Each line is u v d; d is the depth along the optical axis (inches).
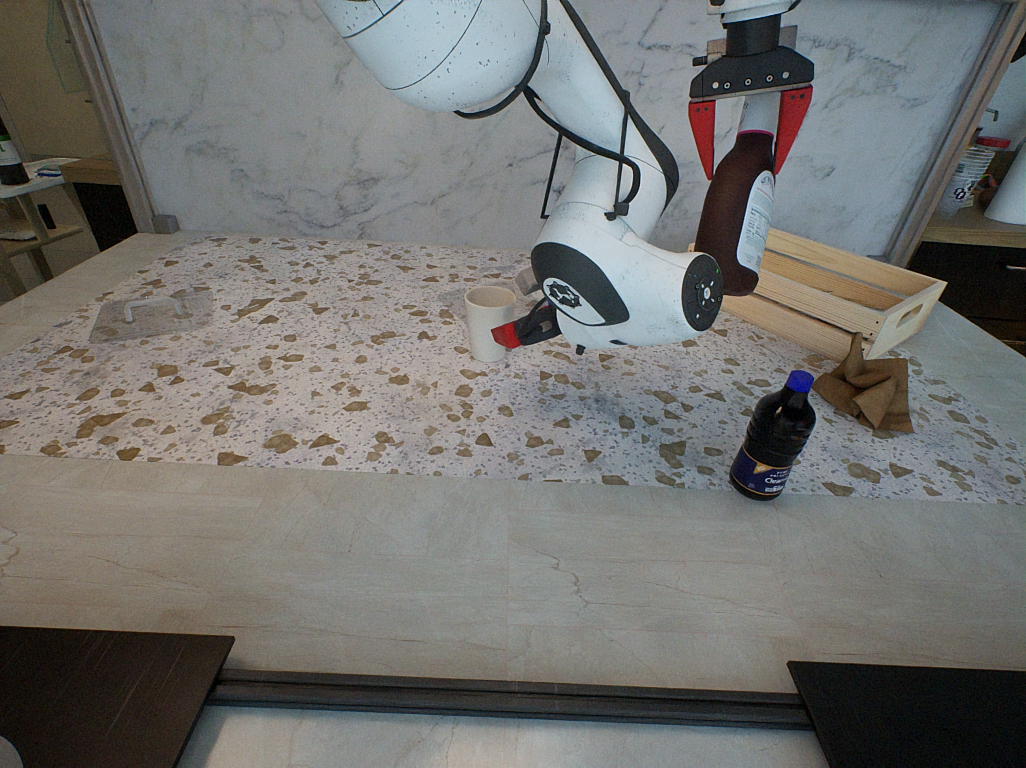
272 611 18.61
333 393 29.48
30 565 19.61
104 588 19.00
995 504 25.04
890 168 45.89
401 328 36.13
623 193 18.05
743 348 36.38
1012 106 69.59
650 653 18.08
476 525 22.30
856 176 46.31
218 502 22.59
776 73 20.43
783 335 37.89
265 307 37.63
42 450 24.54
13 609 18.16
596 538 22.07
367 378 30.89
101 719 14.62
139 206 47.63
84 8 39.77
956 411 31.33
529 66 13.88
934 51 40.94
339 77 42.60
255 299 38.59
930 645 18.88
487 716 16.05
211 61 42.11
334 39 41.13
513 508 23.21
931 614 19.93
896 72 41.78
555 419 28.60
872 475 26.20
